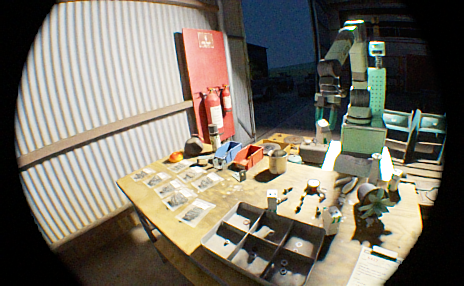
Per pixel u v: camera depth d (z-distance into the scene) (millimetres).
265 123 4654
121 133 1516
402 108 4405
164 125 1872
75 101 1173
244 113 3253
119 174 1520
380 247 377
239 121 3128
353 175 761
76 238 1089
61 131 1093
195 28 2027
